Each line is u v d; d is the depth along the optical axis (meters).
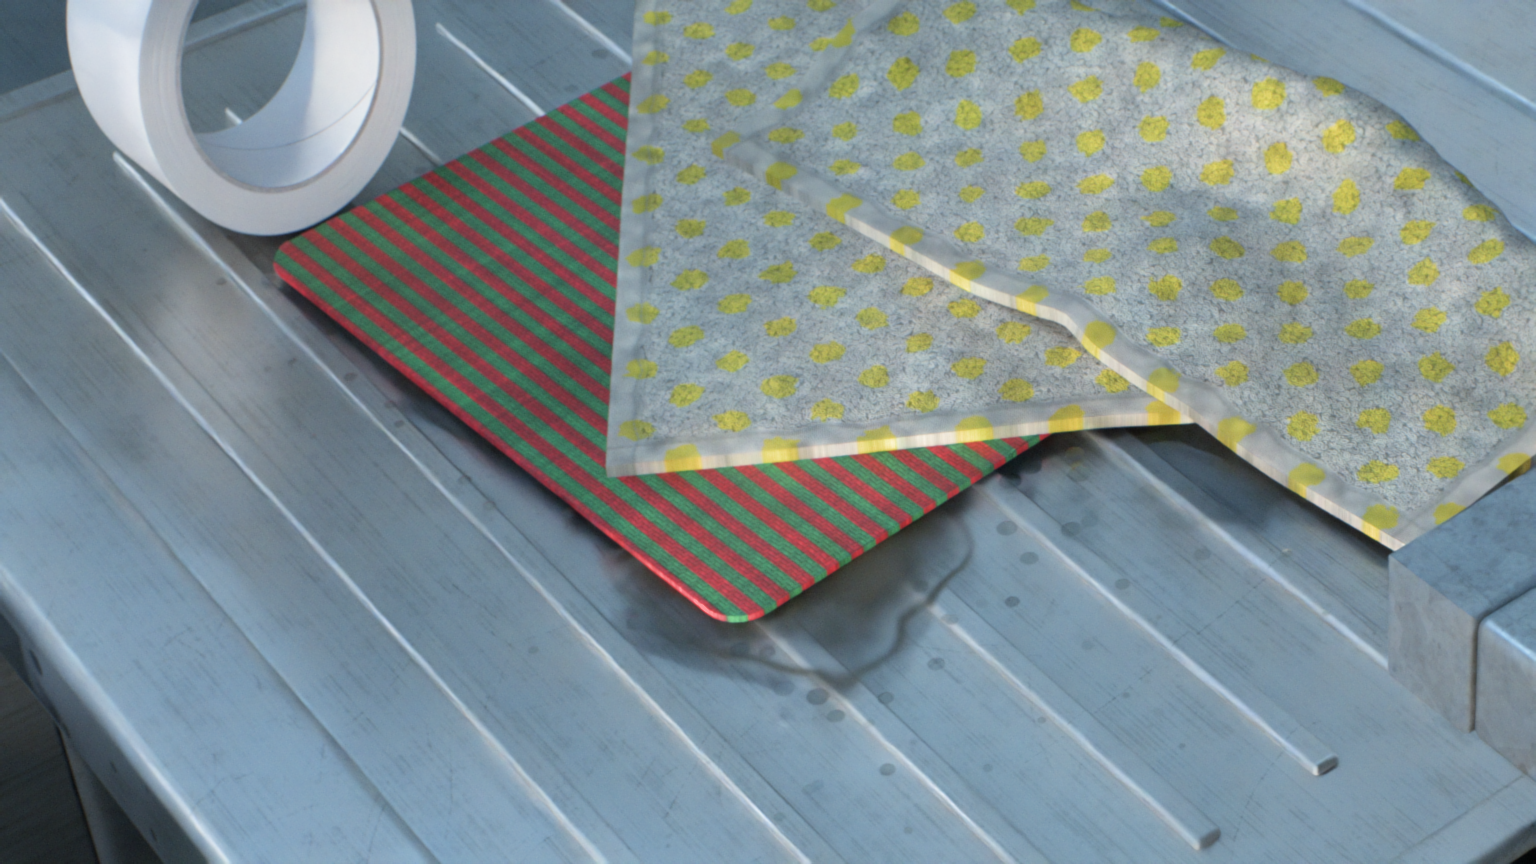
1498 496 0.741
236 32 1.258
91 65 1.102
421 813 0.926
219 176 1.116
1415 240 1.082
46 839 1.280
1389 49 1.208
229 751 0.943
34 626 0.993
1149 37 1.158
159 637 0.983
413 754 0.945
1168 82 1.142
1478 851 0.885
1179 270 1.077
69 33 1.108
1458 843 0.888
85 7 1.097
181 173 1.104
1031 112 1.150
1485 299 1.051
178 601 0.996
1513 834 0.890
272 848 0.912
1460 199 1.089
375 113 1.147
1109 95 1.146
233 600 1.002
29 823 1.272
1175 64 1.146
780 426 1.036
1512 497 0.740
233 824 0.920
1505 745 0.718
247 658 0.974
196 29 1.253
